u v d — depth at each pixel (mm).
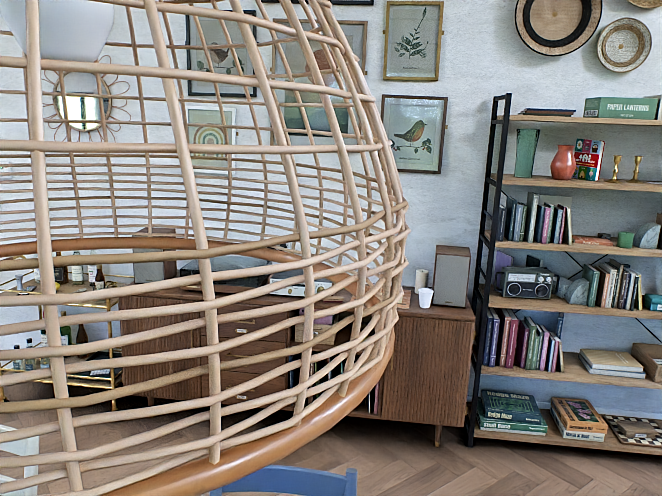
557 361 2937
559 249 2694
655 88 2820
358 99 250
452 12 2851
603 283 2773
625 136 2889
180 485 182
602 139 2906
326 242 3214
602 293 2777
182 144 168
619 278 2758
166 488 179
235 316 178
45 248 146
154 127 3178
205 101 478
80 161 3279
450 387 2815
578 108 2885
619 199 2965
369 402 2929
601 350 3050
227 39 428
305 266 190
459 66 2907
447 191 3064
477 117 2955
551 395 3265
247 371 2929
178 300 2882
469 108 2949
